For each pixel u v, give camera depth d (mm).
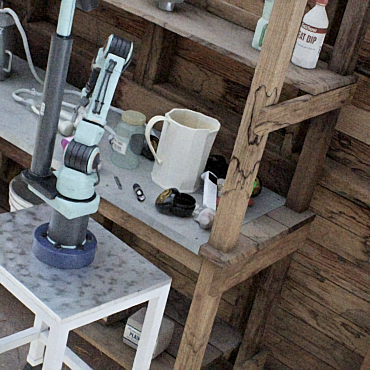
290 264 2960
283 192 2770
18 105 2954
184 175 2614
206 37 2535
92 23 3248
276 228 2579
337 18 2579
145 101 3028
